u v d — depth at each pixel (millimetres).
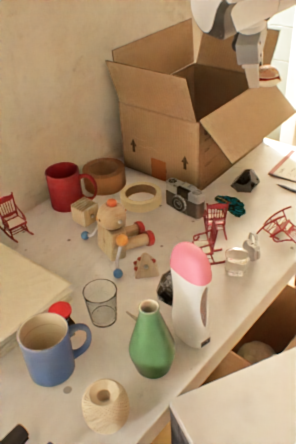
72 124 1250
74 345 864
